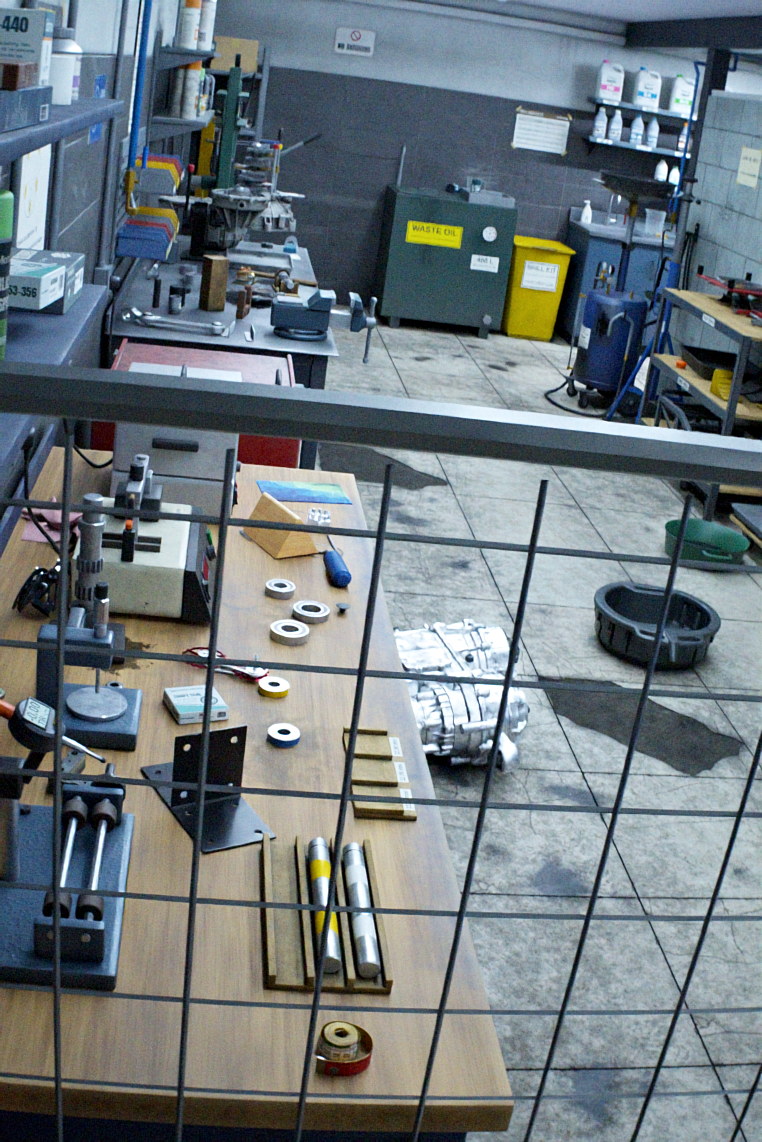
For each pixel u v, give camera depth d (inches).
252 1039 46.87
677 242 271.96
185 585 79.32
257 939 52.67
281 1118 44.33
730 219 281.40
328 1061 45.34
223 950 51.65
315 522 98.96
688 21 311.80
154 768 63.89
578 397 315.24
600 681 164.55
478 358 341.72
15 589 81.73
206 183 278.43
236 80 244.16
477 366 332.02
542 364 346.56
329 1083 45.21
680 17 312.65
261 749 67.55
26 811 56.97
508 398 303.33
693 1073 97.03
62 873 51.10
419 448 23.27
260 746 67.83
